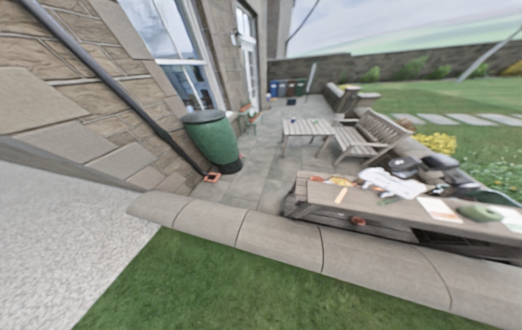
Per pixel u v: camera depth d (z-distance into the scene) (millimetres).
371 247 716
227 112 2497
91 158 812
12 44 530
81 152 767
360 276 635
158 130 1126
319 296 922
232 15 1923
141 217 1022
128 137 984
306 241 756
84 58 667
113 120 881
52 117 650
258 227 843
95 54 745
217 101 2350
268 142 2898
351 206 486
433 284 580
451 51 7101
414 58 7649
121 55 852
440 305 555
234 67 2298
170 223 945
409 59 7731
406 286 590
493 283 568
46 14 545
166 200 1091
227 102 2405
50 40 606
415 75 8295
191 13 1425
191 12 1418
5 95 534
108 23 763
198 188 1898
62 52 643
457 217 425
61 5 615
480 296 543
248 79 3418
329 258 690
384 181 482
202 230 876
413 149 1427
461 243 893
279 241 767
